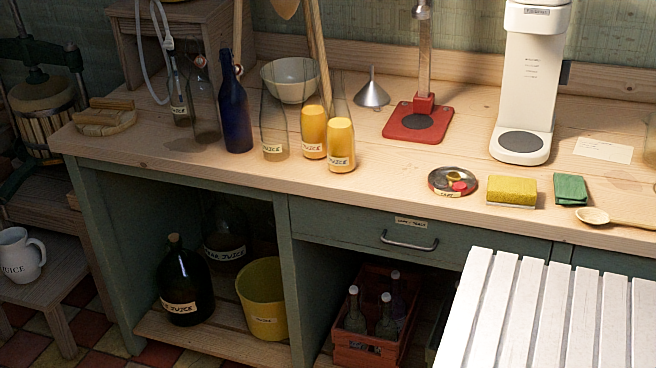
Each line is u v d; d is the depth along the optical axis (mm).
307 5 1777
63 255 2209
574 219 1303
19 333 2289
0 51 2006
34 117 2003
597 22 1651
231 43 1831
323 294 1983
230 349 2025
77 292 2450
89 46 2284
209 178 1554
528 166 1470
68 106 2046
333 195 1449
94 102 1753
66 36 2293
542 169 1457
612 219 1271
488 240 1409
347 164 1458
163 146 1618
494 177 1372
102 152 1634
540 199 1364
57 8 2237
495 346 977
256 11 1973
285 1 1615
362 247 1553
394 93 1805
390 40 1873
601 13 1634
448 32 1800
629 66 1673
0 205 1978
